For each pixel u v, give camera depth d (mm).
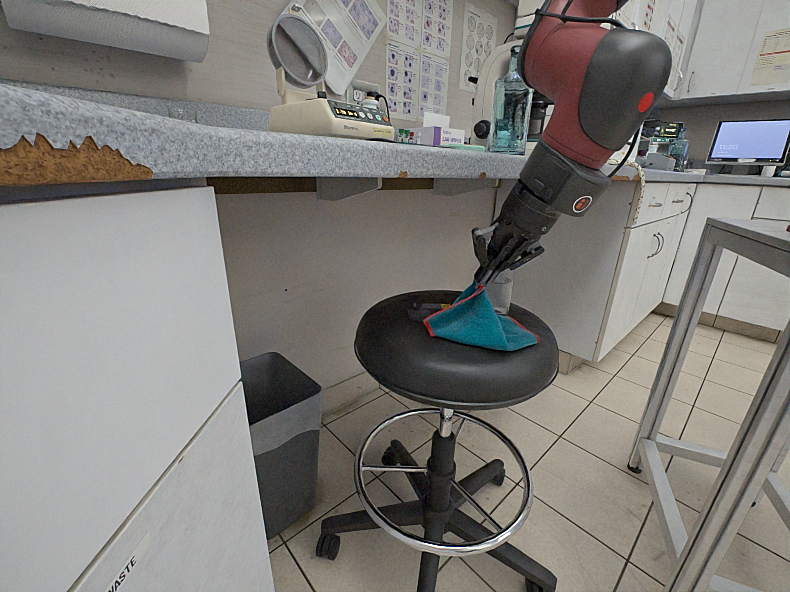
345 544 858
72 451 186
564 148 396
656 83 344
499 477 1014
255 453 735
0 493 152
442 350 537
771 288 1881
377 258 1286
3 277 150
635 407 1403
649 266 1713
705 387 1551
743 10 1915
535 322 652
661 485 883
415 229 1381
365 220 1201
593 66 356
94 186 216
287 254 1037
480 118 1079
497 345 530
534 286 1640
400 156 422
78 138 164
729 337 2052
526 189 451
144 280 234
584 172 385
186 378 284
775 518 948
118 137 187
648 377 1616
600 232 1383
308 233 1066
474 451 1159
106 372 206
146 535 243
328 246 1127
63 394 180
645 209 1368
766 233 614
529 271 1643
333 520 820
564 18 394
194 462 299
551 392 1485
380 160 403
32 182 148
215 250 320
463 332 548
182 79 754
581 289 1485
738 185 1891
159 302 249
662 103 2357
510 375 507
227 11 775
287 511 868
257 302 1014
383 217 1252
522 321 646
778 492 868
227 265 928
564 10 393
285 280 1056
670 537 757
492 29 1368
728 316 2040
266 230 974
